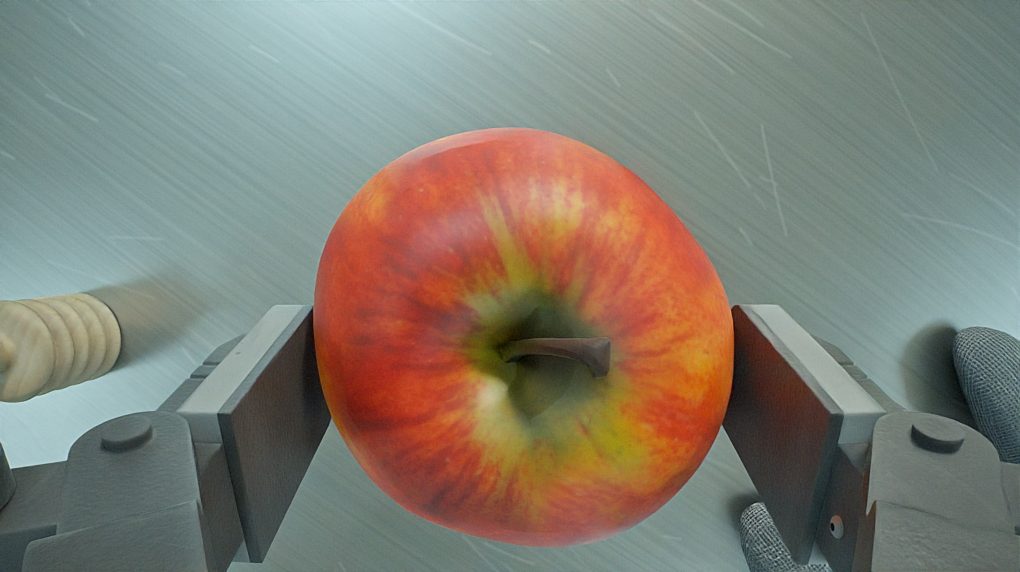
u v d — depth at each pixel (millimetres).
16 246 140
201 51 136
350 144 137
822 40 133
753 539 131
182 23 136
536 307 82
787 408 82
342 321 84
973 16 132
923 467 58
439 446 83
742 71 134
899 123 134
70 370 127
